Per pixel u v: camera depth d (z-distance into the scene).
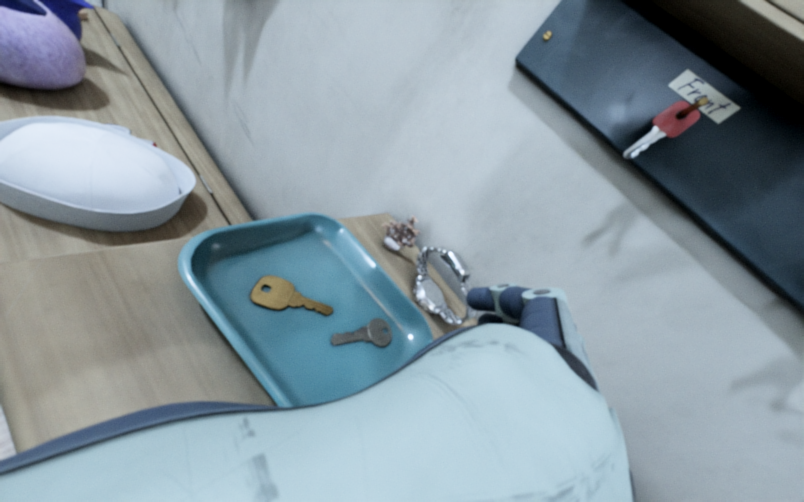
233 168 0.595
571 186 0.248
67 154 0.325
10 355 0.088
